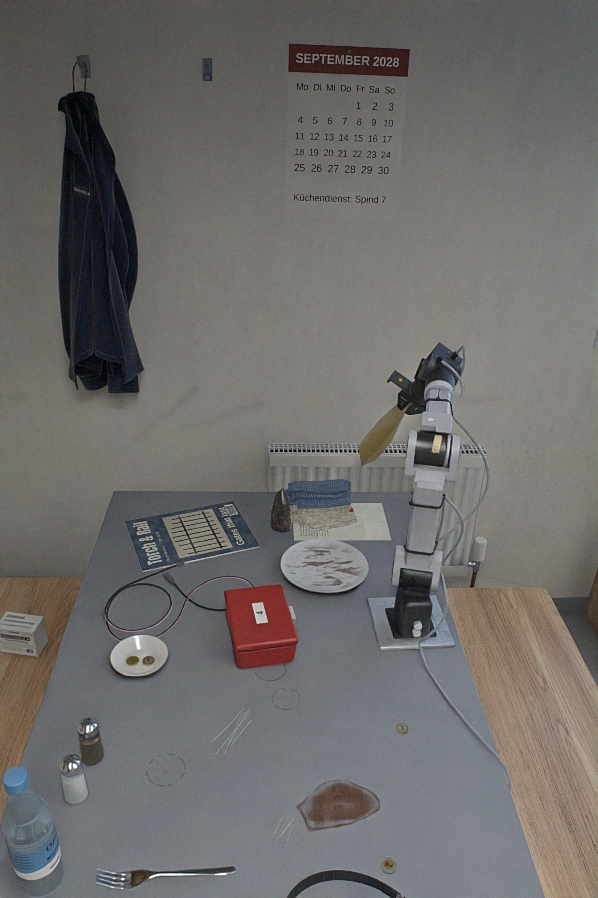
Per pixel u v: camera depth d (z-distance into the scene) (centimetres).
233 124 181.6
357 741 122.6
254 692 131.5
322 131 183.1
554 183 192.3
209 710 127.4
